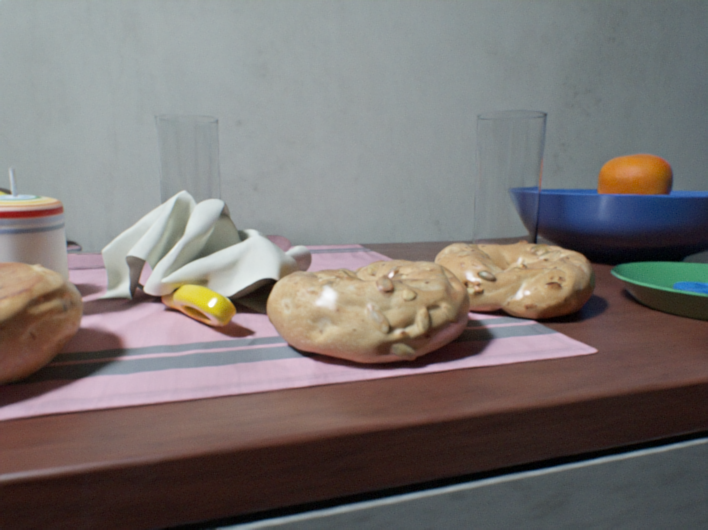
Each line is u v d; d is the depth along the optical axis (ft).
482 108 1.944
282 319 0.639
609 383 0.586
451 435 0.509
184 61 1.616
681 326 0.816
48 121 1.537
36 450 0.434
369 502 0.498
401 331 0.602
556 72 2.010
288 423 0.485
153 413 0.504
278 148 1.749
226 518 0.471
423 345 0.618
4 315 0.518
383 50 1.795
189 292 0.749
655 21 2.103
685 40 2.163
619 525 0.602
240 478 0.451
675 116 2.218
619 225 1.268
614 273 0.977
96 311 0.868
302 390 0.561
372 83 1.804
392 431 0.488
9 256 0.756
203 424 0.482
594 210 1.281
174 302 0.811
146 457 0.427
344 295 0.609
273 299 0.665
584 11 1.999
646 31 2.099
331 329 0.603
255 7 1.649
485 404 0.529
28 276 0.633
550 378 0.599
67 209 1.593
